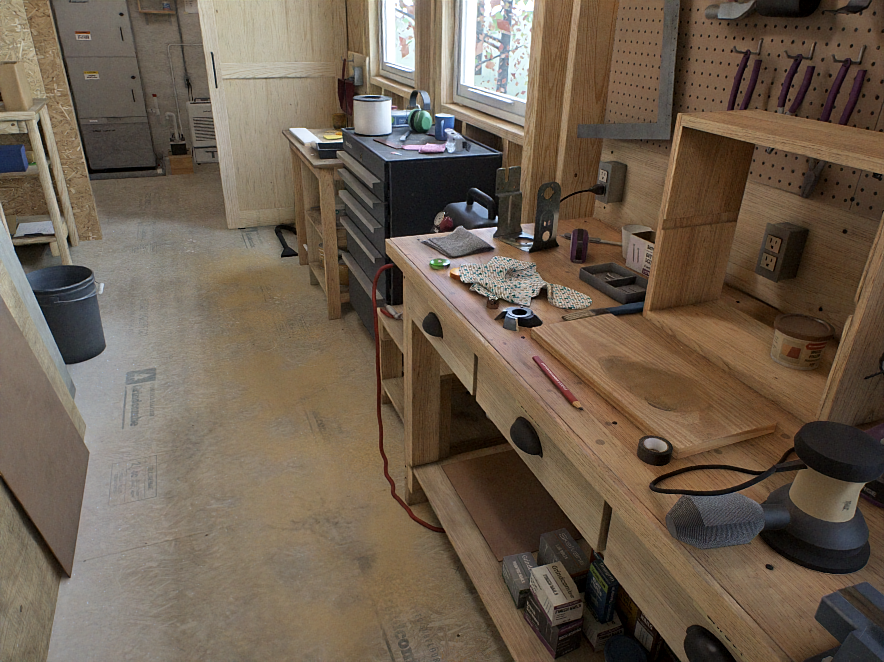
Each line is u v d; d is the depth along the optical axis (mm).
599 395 1084
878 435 871
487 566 1682
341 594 1831
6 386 1872
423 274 1556
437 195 2443
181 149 6014
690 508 753
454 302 1409
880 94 1132
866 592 572
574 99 2059
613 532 954
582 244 1608
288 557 1950
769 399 1081
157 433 2491
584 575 1539
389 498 2183
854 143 943
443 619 1764
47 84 3968
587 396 1081
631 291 1468
